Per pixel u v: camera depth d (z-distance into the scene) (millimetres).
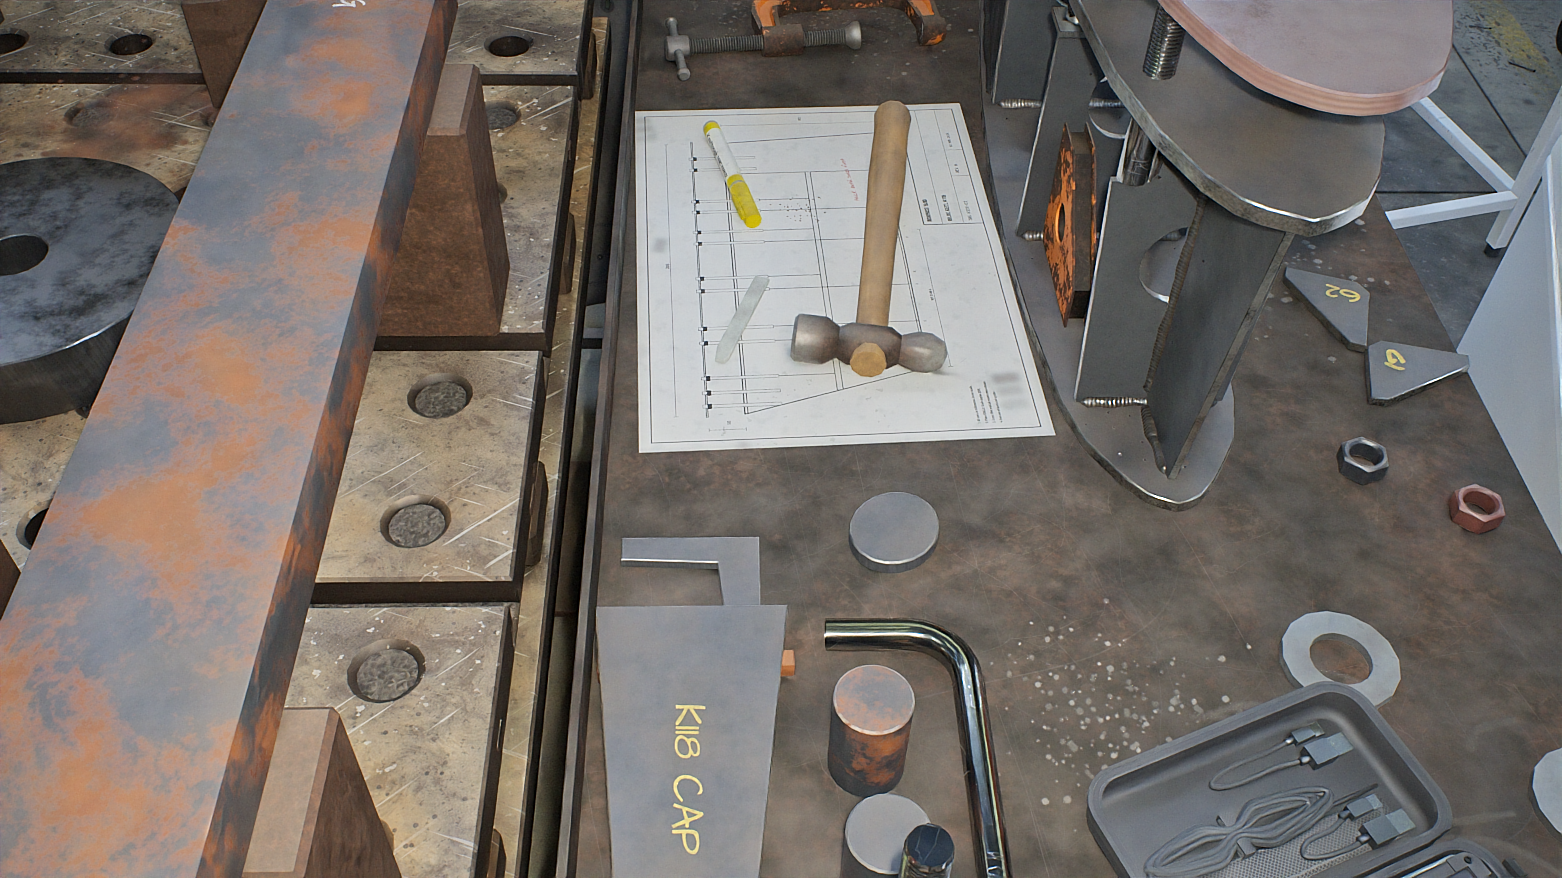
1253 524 957
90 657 626
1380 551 943
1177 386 946
